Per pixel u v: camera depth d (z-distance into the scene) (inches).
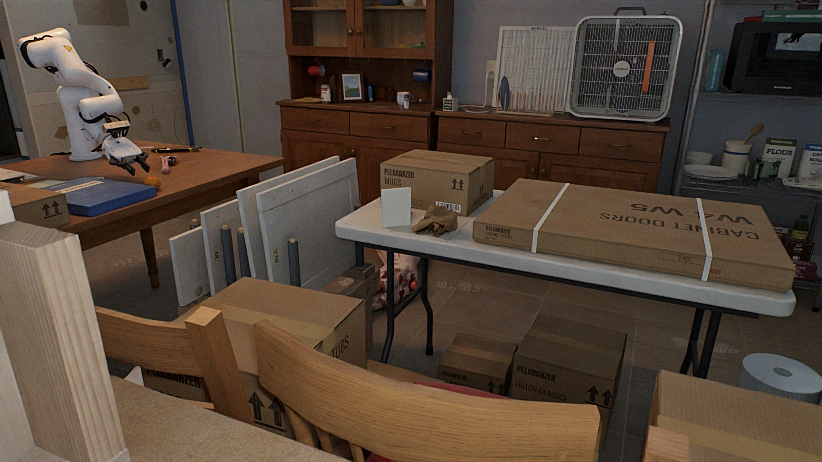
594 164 118.29
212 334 27.44
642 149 113.32
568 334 76.17
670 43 111.73
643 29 109.64
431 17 126.79
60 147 146.32
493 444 22.12
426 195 69.24
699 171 112.70
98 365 20.37
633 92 114.46
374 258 128.79
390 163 70.44
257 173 88.63
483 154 127.99
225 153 97.53
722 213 62.15
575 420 21.34
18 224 19.72
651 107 117.20
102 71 153.96
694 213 61.97
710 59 103.59
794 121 114.84
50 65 82.17
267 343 27.13
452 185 67.16
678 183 108.67
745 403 34.26
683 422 32.44
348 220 65.85
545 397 71.25
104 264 123.61
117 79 157.77
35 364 19.99
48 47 74.11
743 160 113.51
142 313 102.41
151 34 166.71
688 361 70.45
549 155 121.68
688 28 117.30
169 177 81.08
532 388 71.76
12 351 20.40
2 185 63.00
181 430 24.16
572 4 125.10
